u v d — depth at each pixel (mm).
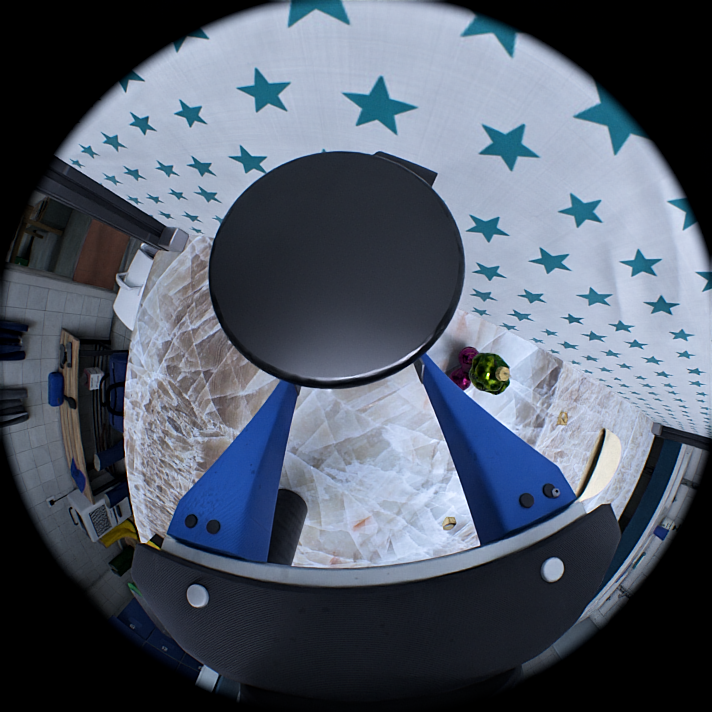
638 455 330
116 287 1059
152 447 316
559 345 260
